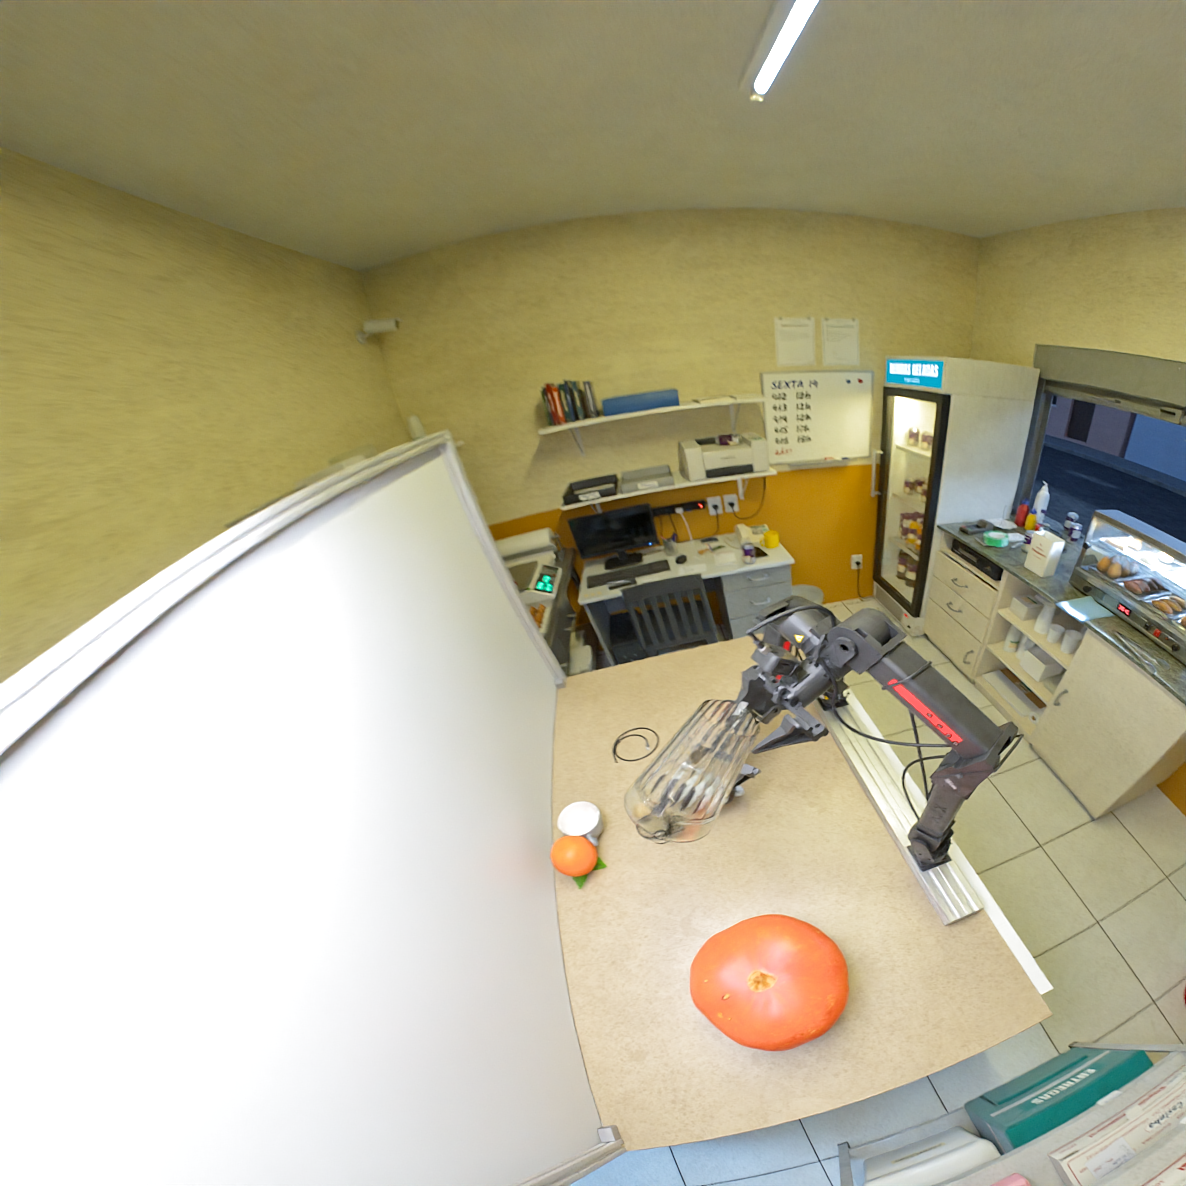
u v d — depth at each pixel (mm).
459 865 528
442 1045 293
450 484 776
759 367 1890
